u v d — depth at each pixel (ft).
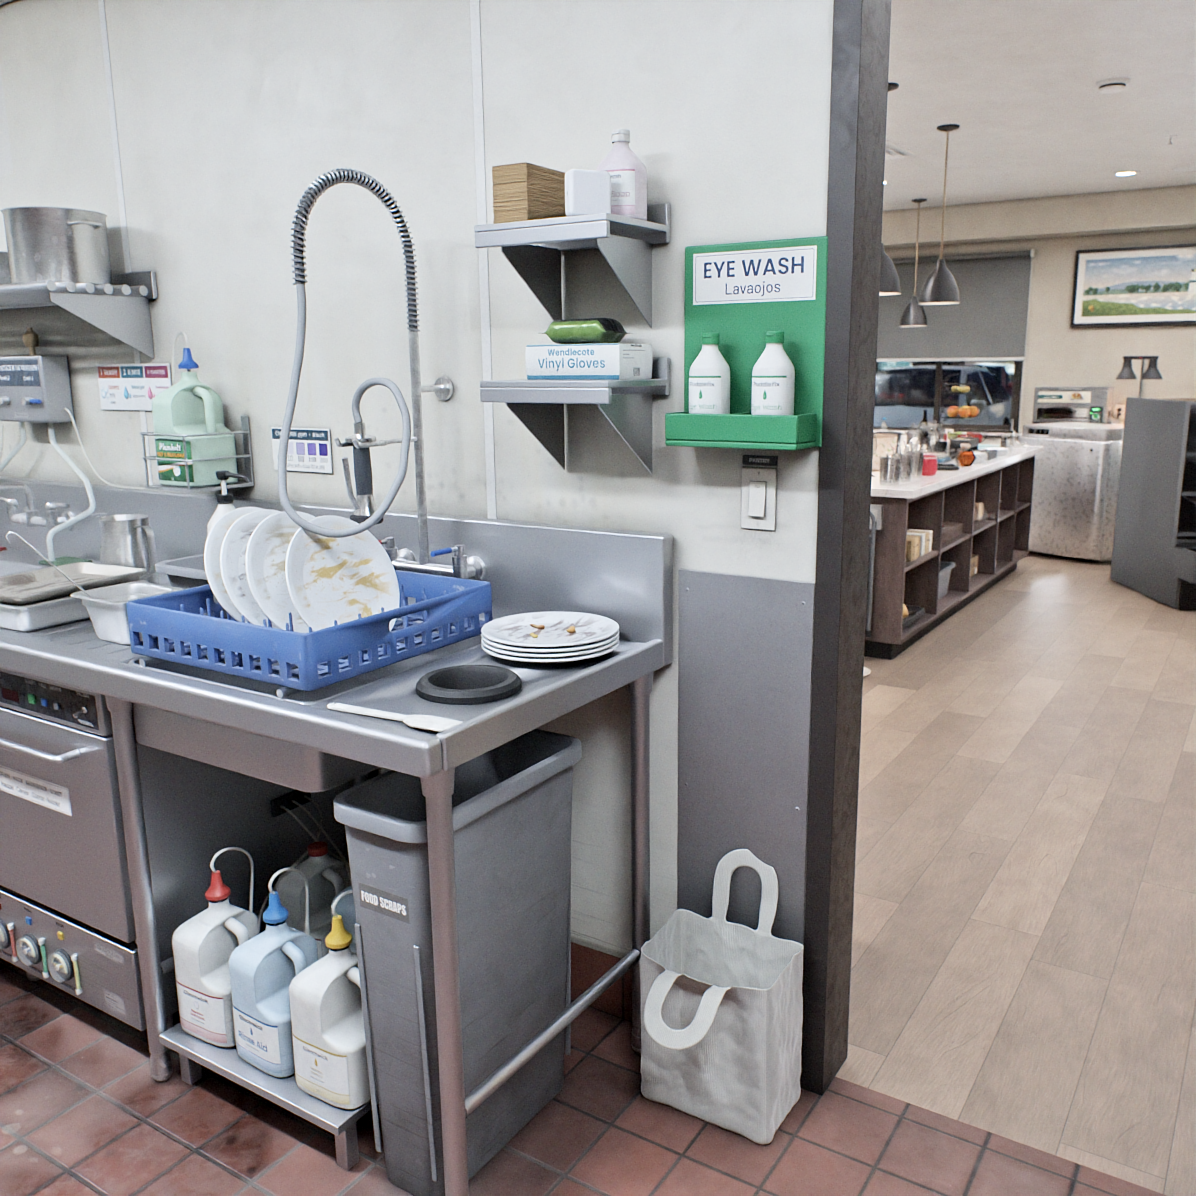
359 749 5.320
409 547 8.007
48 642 7.200
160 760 7.176
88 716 6.862
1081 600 21.545
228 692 5.895
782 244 6.132
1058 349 29.913
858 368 6.194
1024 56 15.329
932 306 31.477
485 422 7.577
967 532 20.286
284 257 8.351
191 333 9.109
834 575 6.341
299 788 5.981
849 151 5.840
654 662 6.870
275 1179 6.385
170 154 8.837
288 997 6.755
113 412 9.904
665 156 6.470
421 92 7.355
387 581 6.971
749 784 6.955
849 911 7.138
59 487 10.350
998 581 23.467
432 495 7.981
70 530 10.364
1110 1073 7.260
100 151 9.312
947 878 10.020
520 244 6.281
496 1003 6.336
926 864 10.303
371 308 7.964
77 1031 7.832
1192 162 23.733
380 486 8.251
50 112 9.585
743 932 7.084
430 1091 5.948
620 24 6.469
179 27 8.505
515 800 6.210
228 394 8.999
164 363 9.341
